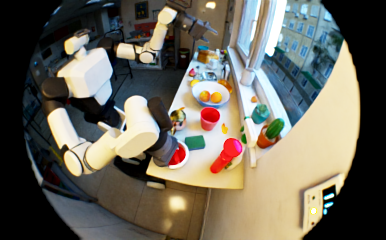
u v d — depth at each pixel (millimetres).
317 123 144
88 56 338
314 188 89
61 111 222
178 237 710
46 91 167
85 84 330
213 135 613
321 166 104
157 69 2908
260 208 243
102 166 235
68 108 1812
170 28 2512
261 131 400
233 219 371
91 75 354
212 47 2207
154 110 238
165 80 2565
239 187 420
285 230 100
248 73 677
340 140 74
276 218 155
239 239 236
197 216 902
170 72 2829
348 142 53
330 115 109
